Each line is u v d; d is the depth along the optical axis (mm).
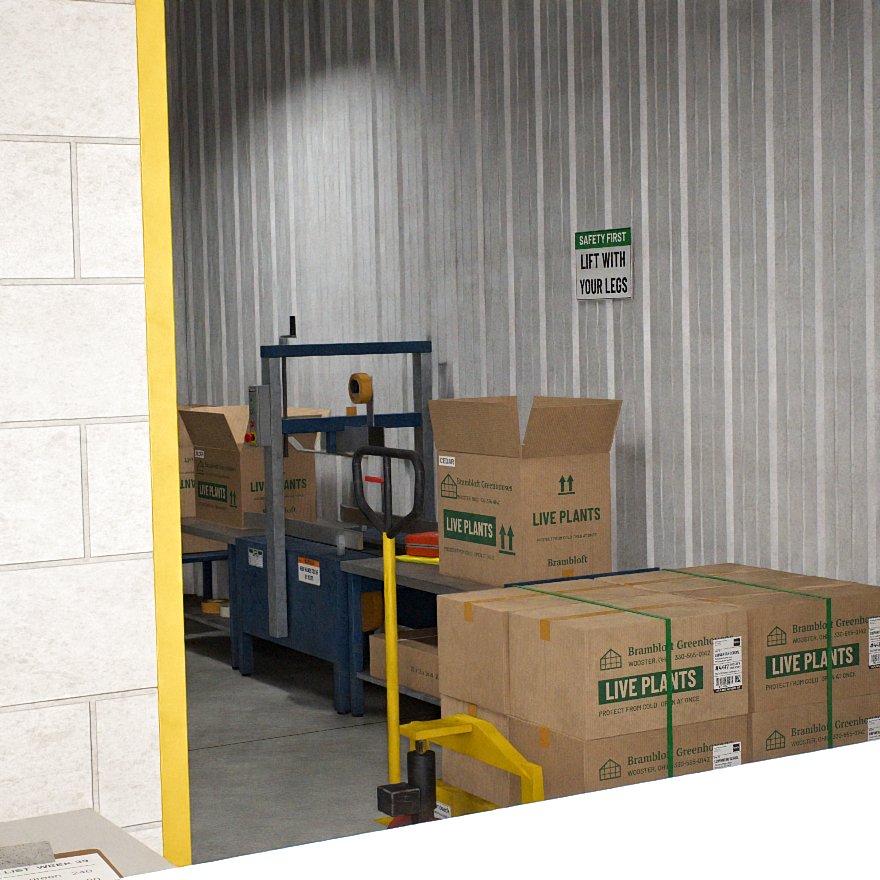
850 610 5244
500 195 7323
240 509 8222
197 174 10087
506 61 7214
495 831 367
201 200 10014
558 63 6905
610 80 6620
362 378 7461
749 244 5983
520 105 7159
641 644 4869
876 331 5485
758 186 5928
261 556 7698
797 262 5781
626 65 6530
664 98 6344
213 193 9909
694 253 6240
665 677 4915
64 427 2583
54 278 2567
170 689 2677
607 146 6643
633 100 6503
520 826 370
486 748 4950
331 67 8585
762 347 5951
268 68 9182
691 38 6195
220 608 8491
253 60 9360
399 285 8066
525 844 357
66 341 2579
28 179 2542
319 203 8771
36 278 2553
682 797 389
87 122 2581
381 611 7494
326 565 7150
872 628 5289
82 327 2590
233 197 9627
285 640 7539
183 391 10355
